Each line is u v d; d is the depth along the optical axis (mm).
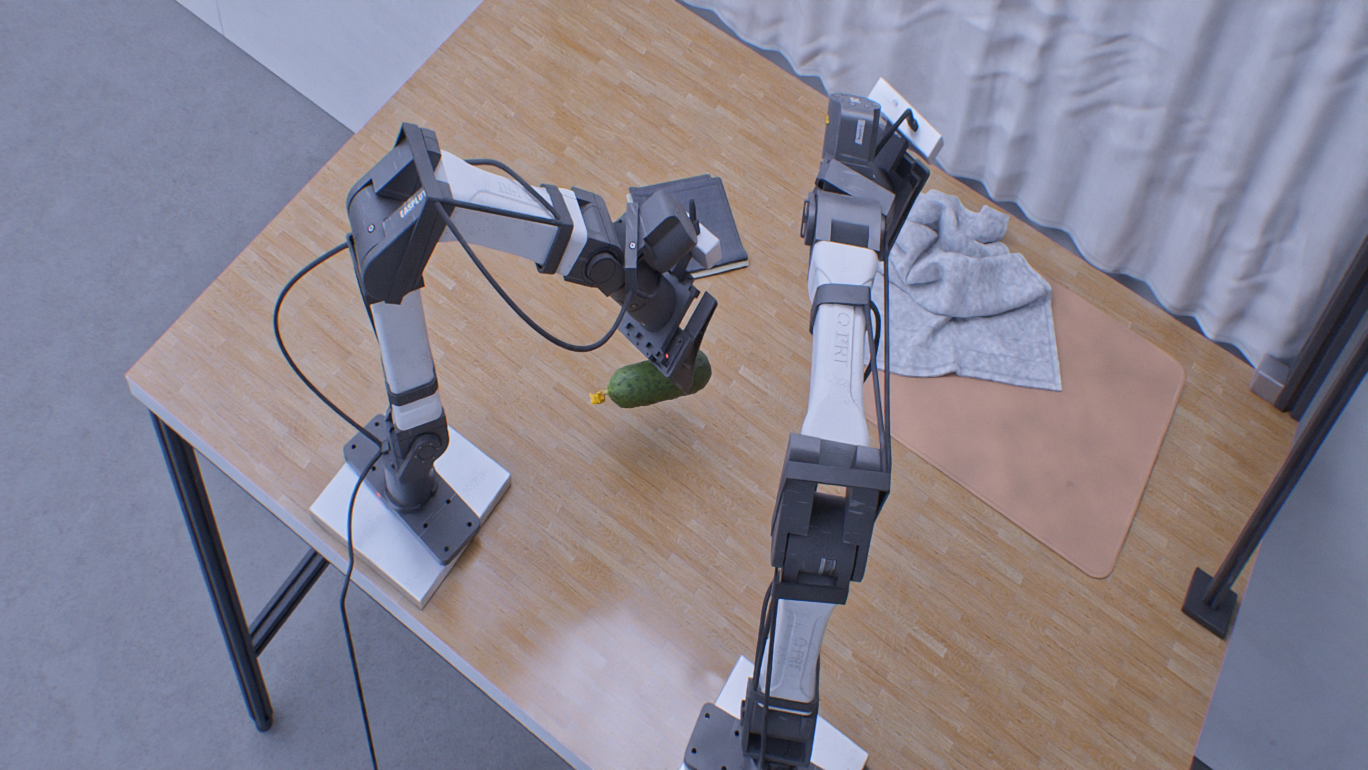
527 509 1690
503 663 1580
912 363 1862
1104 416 1861
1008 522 1756
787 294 1916
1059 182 1978
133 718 2376
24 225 2911
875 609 1669
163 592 2505
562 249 1435
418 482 1608
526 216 1369
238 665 2243
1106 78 1844
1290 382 1863
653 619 1630
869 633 1651
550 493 1706
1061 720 1618
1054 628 1682
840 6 2034
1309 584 2149
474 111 2037
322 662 2467
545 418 1764
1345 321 1763
